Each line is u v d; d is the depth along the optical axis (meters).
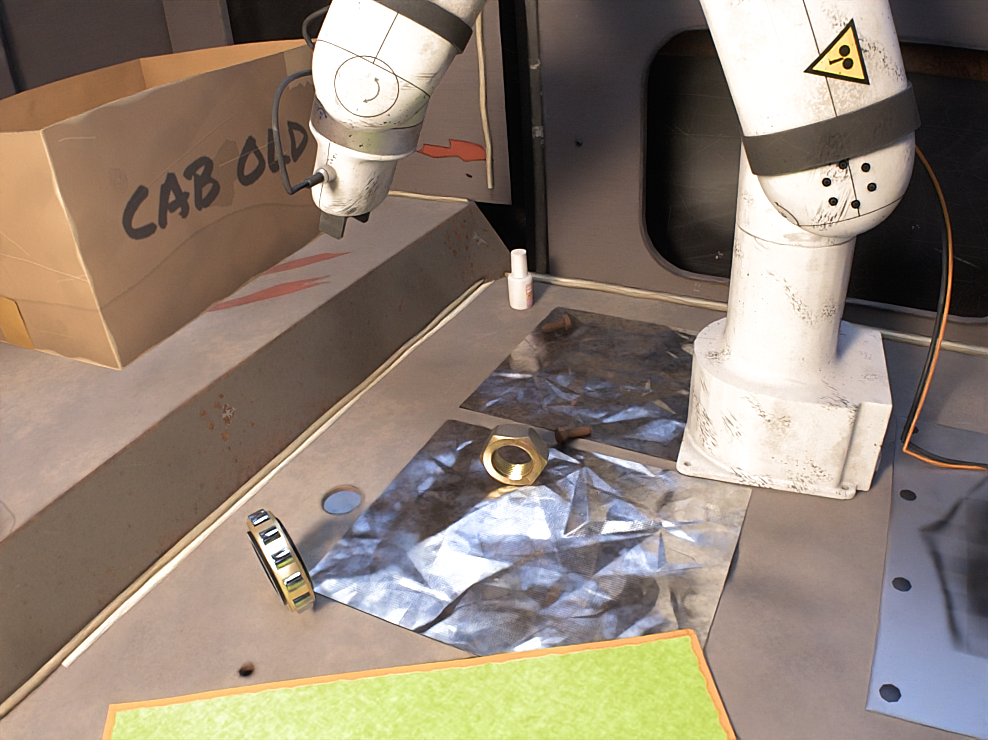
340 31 0.377
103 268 0.525
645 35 0.656
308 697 0.386
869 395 0.462
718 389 0.495
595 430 0.578
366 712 0.376
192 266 0.612
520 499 0.515
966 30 0.525
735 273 0.479
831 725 0.347
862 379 0.478
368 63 0.386
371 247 0.735
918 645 0.380
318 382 0.620
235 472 0.543
